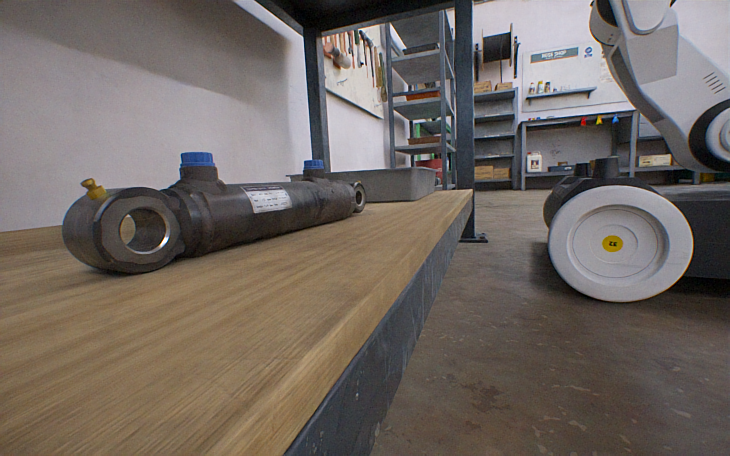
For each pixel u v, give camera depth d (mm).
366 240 255
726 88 620
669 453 260
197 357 90
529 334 463
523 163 4265
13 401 75
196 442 60
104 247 168
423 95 2516
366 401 129
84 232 168
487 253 955
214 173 233
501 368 386
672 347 411
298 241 267
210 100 971
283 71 1322
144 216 203
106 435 63
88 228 166
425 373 383
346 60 1673
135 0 764
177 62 868
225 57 1028
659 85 663
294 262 195
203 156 227
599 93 4423
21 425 67
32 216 590
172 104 854
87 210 171
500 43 4341
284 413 77
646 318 494
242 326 109
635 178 565
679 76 648
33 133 591
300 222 310
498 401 330
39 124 599
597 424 293
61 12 631
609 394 332
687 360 382
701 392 328
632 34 641
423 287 246
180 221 204
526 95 4724
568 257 574
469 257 919
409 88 3205
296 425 82
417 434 293
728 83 618
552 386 348
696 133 637
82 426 65
